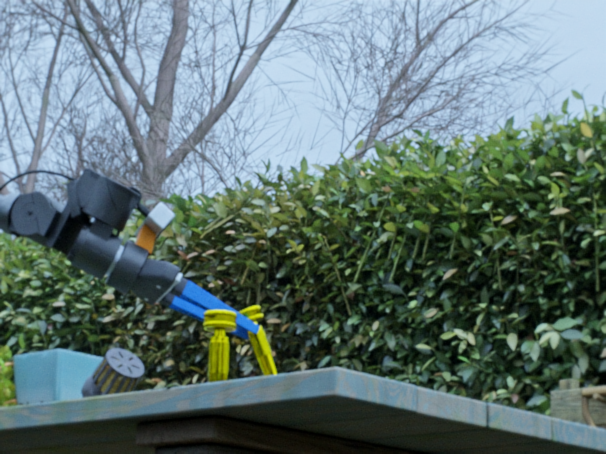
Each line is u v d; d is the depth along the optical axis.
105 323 8.065
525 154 6.548
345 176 7.146
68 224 1.919
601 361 6.114
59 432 1.473
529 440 1.458
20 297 8.658
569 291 6.256
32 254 8.547
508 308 6.471
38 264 8.843
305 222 7.090
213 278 7.544
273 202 7.623
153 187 15.646
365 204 6.882
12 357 8.483
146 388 7.736
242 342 7.264
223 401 1.294
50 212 1.906
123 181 15.550
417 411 1.303
